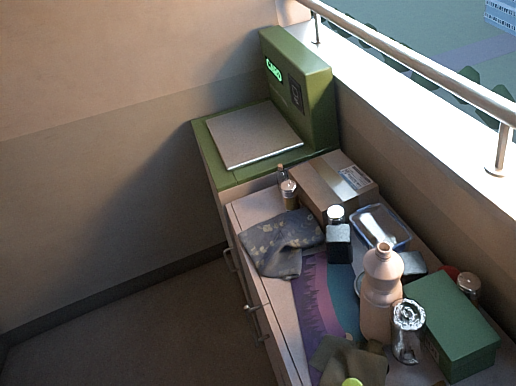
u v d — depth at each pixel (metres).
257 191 1.463
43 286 1.958
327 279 1.078
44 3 1.459
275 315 1.020
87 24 1.535
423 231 1.146
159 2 1.589
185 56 1.717
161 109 1.781
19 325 2.005
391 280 0.810
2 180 1.676
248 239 1.212
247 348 1.850
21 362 1.974
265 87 1.918
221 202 1.425
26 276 1.904
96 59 1.599
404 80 1.270
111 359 1.902
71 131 1.686
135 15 1.579
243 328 1.928
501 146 0.858
